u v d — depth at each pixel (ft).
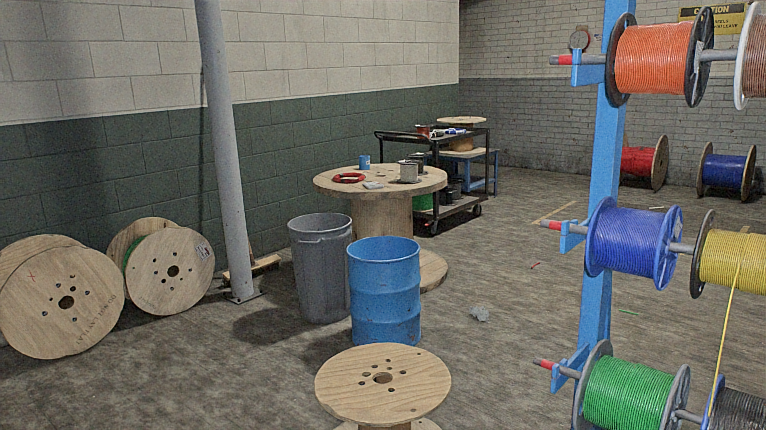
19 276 8.309
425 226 15.590
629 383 3.418
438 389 6.022
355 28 14.797
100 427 7.268
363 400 5.873
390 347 6.945
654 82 2.899
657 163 18.020
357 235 11.554
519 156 23.283
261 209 13.373
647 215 3.183
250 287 11.185
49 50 9.325
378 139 16.293
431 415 7.270
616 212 3.295
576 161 21.621
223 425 7.219
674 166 19.230
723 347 8.677
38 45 9.188
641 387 3.385
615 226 3.217
